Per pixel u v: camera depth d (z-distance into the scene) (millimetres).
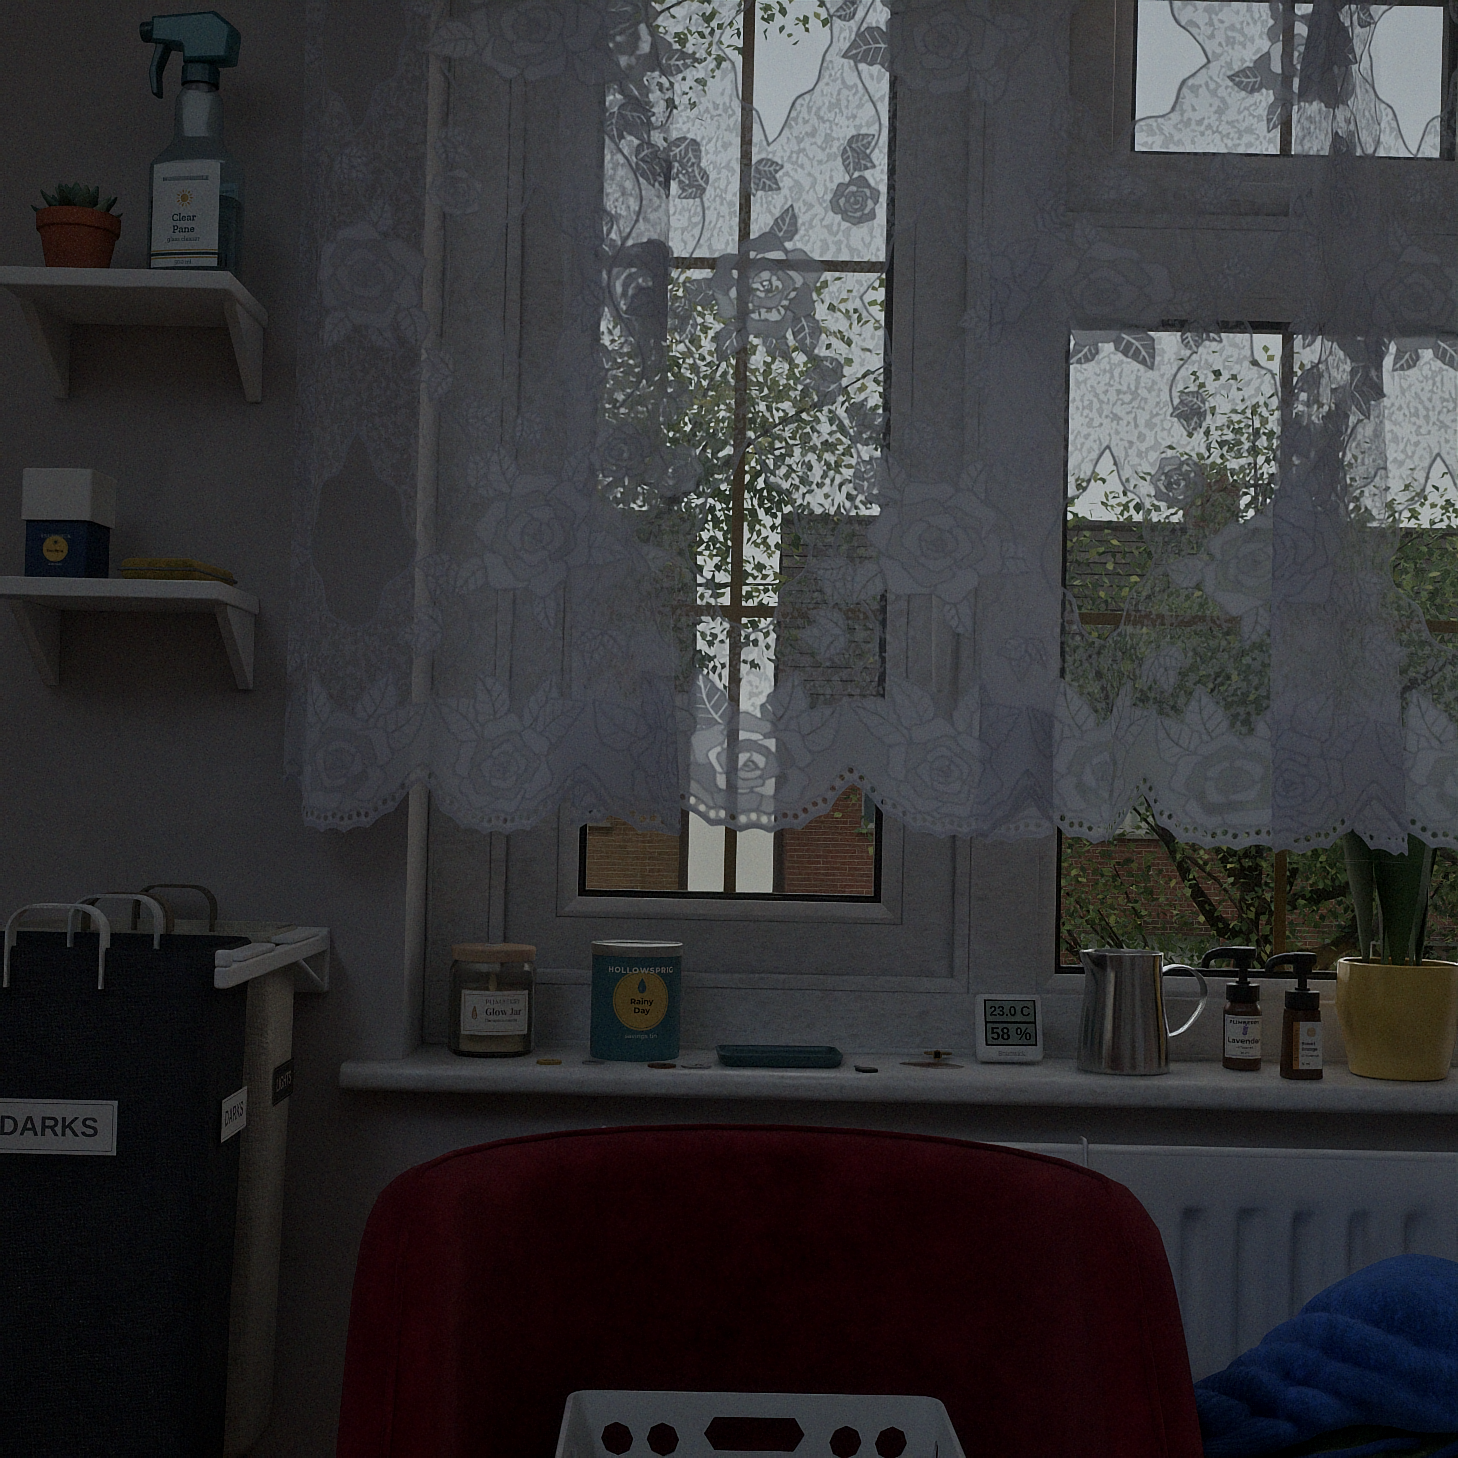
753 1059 1881
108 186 1910
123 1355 1526
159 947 1675
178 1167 1526
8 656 1896
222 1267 1599
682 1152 1599
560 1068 1851
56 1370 1526
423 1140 1881
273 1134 1752
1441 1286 1556
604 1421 1490
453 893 2019
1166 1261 1398
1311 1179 1797
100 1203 1527
